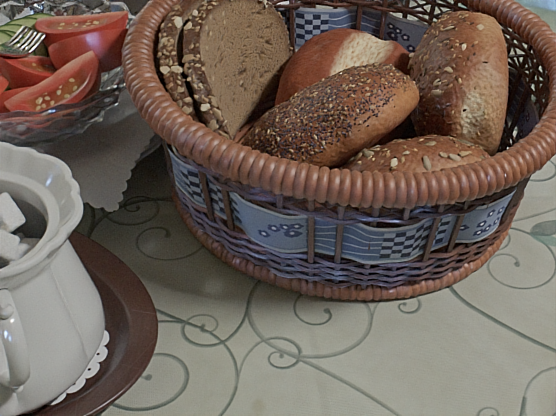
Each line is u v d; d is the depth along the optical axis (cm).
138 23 53.3
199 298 49.1
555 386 47.8
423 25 64.0
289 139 49.0
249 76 59.6
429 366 47.4
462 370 47.5
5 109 54.7
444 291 51.9
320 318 49.1
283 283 49.9
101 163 53.4
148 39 52.3
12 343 36.7
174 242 52.3
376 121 48.7
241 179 44.5
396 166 47.2
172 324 47.4
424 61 55.9
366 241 47.6
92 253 48.8
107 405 41.3
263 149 49.7
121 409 42.8
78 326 42.2
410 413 44.9
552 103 51.9
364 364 47.0
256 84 60.4
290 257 48.6
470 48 54.5
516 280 53.3
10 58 56.3
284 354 46.8
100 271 48.0
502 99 53.9
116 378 42.6
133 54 50.6
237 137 59.2
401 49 60.9
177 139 45.6
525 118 58.5
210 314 48.3
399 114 49.6
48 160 43.3
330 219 46.4
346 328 48.8
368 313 49.8
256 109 62.0
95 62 55.5
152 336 44.7
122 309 46.3
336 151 48.8
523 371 47.9
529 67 59.0
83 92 54.4
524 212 58.3
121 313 46.2
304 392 45.1
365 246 47.8
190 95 54.7
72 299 41.8
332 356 47.1
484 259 53.4
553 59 55.7
